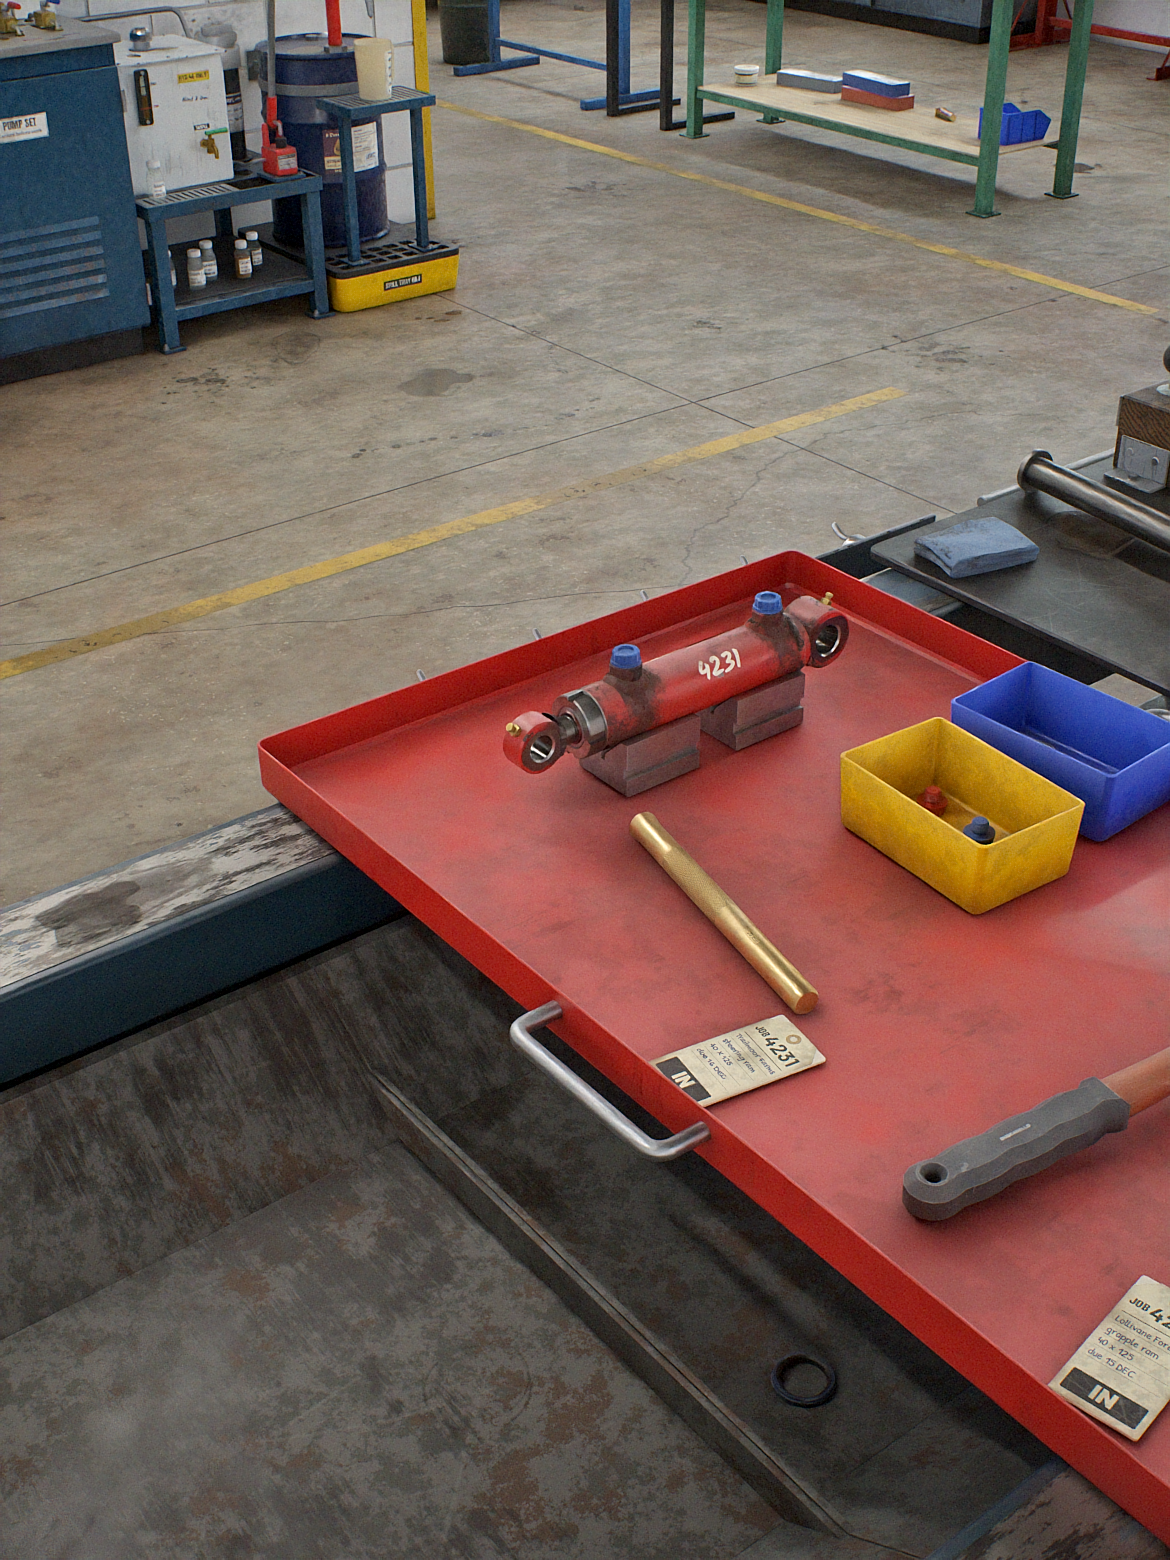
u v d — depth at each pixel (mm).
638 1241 1216
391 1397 1109
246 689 3582
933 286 5781
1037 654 1941
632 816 1373
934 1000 1185
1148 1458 883
